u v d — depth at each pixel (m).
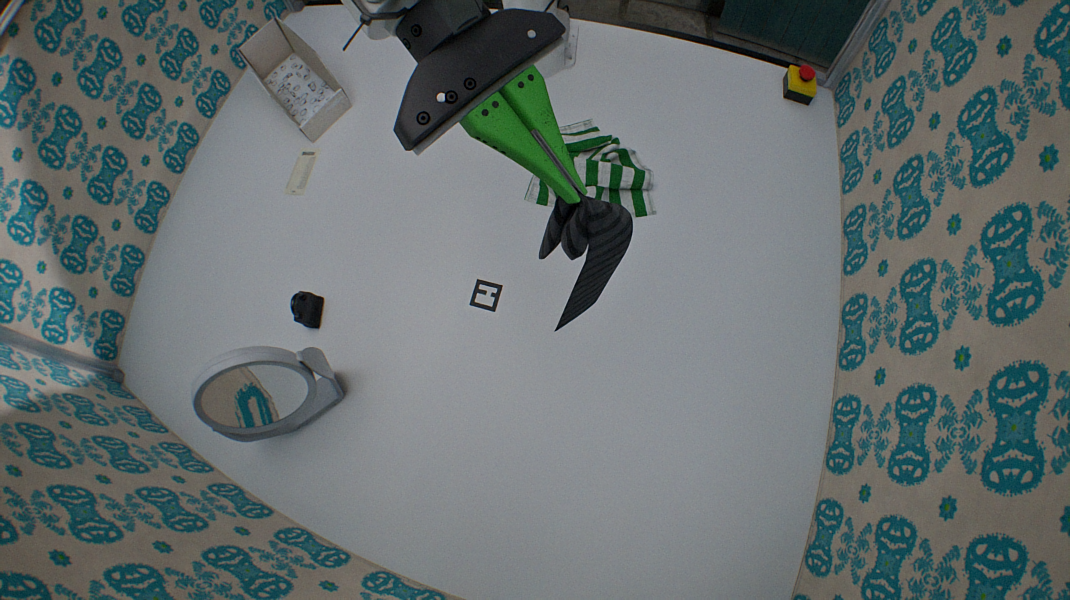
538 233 0.784
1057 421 0.225
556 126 0.281
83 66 0.370
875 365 0.591
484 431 0.650
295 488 0.571
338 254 0.746
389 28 0.224
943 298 0.464
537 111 0.272
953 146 0.484
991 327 0.360
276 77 0.913
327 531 0.549
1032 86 0.318
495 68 0.249
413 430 0.640
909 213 0.584
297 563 0.419
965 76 0.455
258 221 0.759
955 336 0.422
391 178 0.812
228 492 0.498
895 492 0.435
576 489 0.624
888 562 0.382
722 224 0.811
